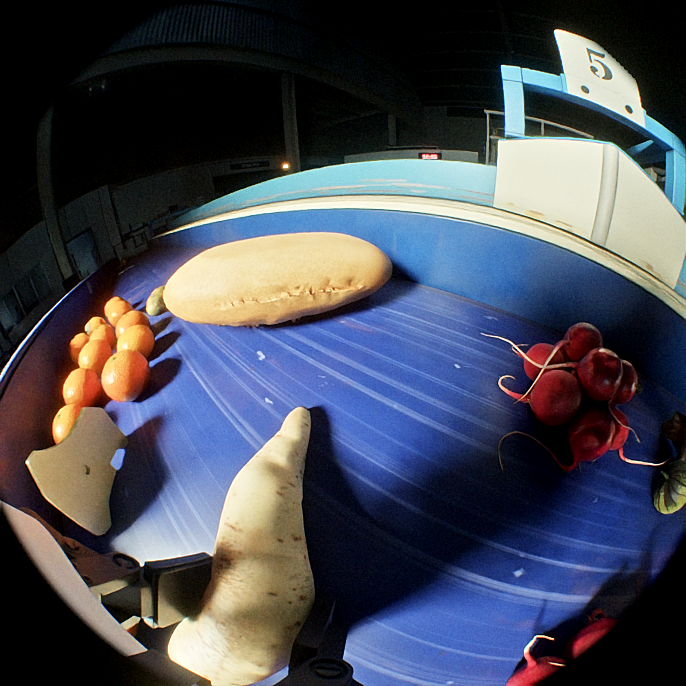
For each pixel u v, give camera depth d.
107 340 0.204
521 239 0.195
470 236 0.235
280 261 0.175
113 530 0.055
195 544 0.071
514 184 0.273
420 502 0.098
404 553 0.076
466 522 0.084
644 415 0.087
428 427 0.135
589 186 0.133
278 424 0.142
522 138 0.202
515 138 0.216
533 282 0.211
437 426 0.135
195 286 0.158
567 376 0.101
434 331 0.219
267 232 0.466
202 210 1.131
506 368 0.170
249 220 0.482
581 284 0.167
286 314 0.196
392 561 0.073
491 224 0.208
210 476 0.108
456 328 0.221
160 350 0.215
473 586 0.054
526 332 0.211
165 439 0.124
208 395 0.162
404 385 0.166
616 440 0.072
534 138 0.180
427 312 0.248
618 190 0.095
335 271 0.193
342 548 0.080
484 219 0.210
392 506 0.098
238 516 0.063
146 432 0.126
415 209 0.255
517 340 0.200
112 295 0.488
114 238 2.946
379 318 0.241
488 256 0.234
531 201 0.252
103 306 0.413
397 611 0.051
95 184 2.974
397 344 0.205
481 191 0.358
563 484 0.082
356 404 0.154
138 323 0.213
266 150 8.361
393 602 0.055
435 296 0.280
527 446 0.111
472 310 0.250
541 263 0.193
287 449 0.104
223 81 2.581
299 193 0.647
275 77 3.198
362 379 0.173
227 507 0.069
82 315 0.316
